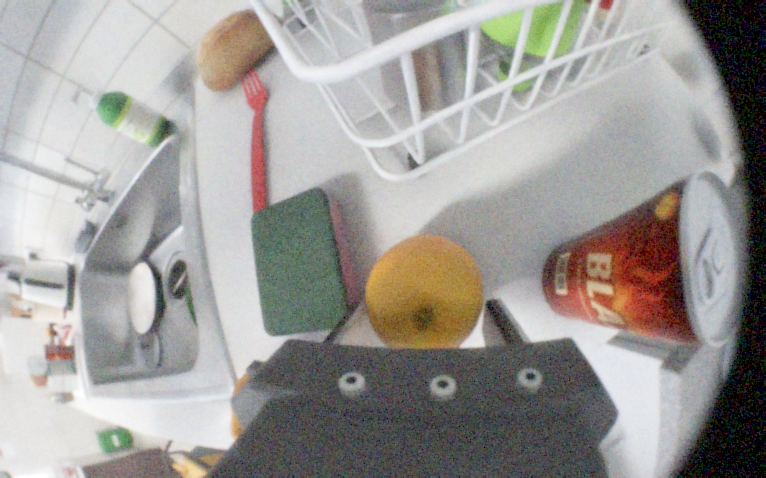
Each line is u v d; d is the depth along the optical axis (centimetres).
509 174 14.3
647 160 8.1
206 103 33.2
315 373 6.0
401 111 18.8
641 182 8.5
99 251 53.0
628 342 12.9
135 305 63.7
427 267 9.7
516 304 12.6
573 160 12.0
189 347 50.3
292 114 24.0
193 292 24.7
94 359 46.0
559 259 10.0
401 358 6.0
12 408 69.3
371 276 12.1
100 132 39.0
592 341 9.3
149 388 26.4
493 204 14.5
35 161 31.9
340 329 10.3
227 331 21.9
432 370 5.3
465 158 15.9
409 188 17.4
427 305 9.2
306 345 7.3
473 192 15.3
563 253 9.8
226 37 23.2
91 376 42.2
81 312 49.0
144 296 61.9
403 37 5.6
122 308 62.7
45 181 38.1
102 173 38.6
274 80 26.9
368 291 11.8
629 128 9.1
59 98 26.1
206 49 24.1
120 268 64.5
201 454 94.8
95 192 40.3
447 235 15.6
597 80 9.2
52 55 18.5
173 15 27.0
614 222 5.6
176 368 49.0
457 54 11.1
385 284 10.5
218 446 19.8
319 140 21.7
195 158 30.1
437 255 10.0
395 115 19.0
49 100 24.7
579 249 8.0
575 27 5.3
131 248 58.4
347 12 24.9
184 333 51.9
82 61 23.9
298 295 15.8
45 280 47.0
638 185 8.7
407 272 10.0
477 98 9.1
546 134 13.2
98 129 38.0
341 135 20.8
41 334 82.1
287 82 25.7
